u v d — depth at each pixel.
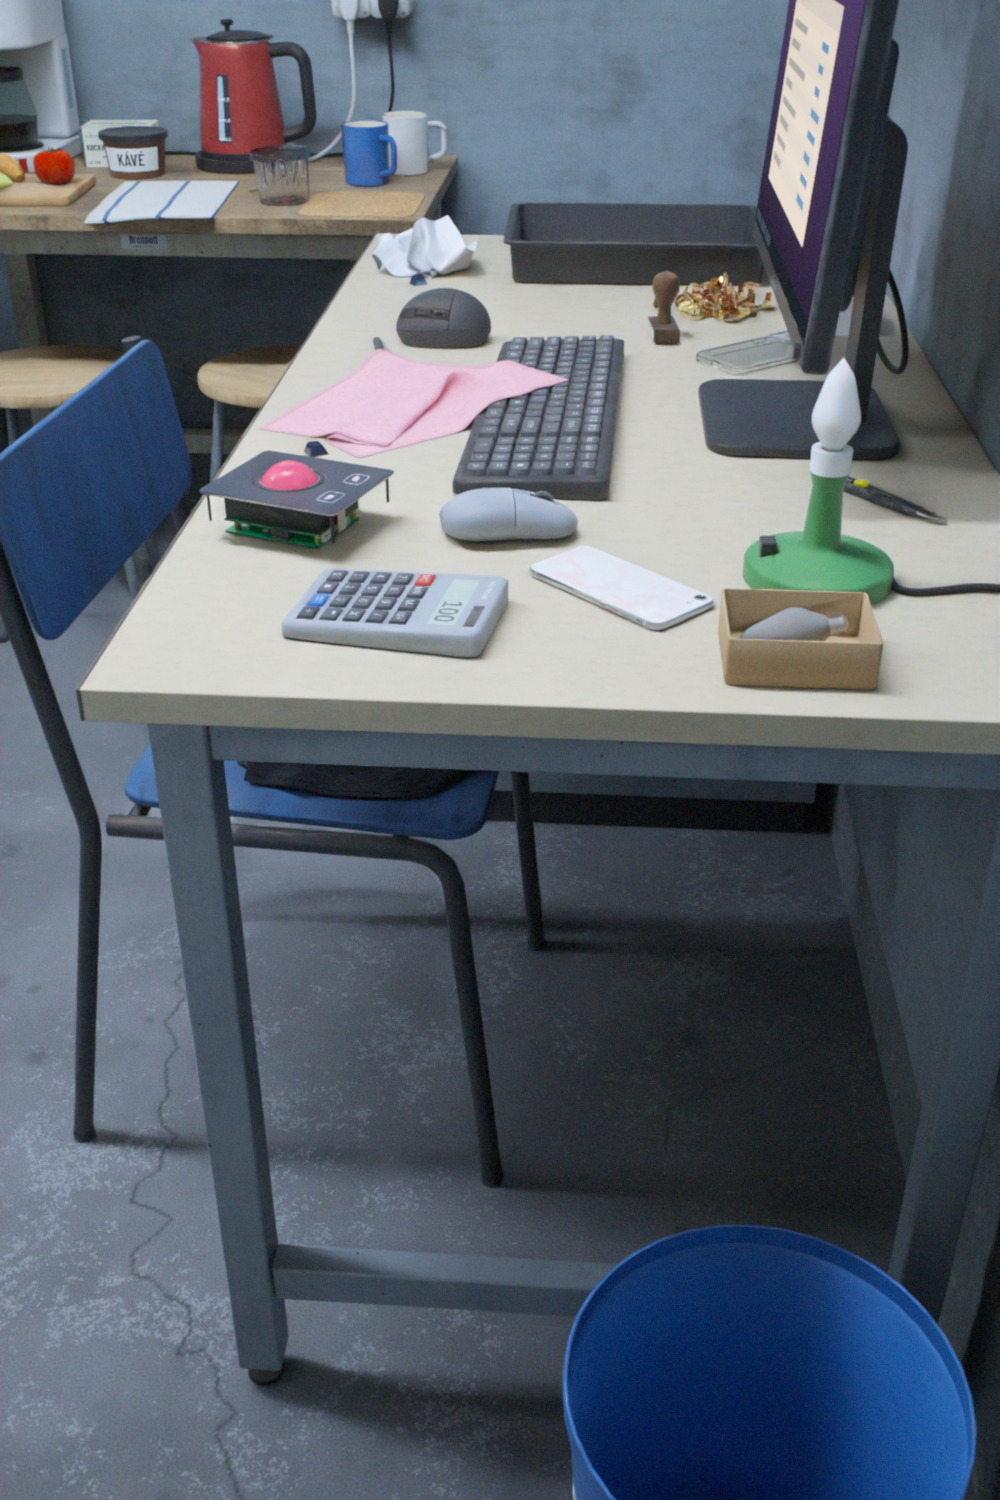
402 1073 1.725
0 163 2.470
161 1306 1.447
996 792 1.001
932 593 1.094
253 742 1.007
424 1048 1.762
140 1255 1.500
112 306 3.006
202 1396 1.362
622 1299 1.112
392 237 2.141
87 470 1.401
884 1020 1.728
